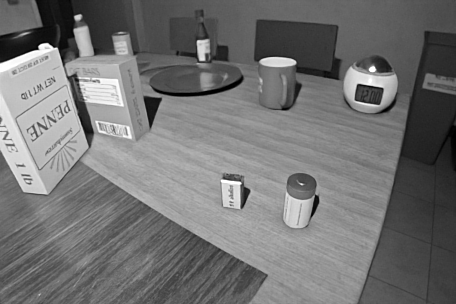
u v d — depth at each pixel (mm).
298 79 749
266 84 564
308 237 299
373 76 500
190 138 504
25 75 329
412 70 1779
